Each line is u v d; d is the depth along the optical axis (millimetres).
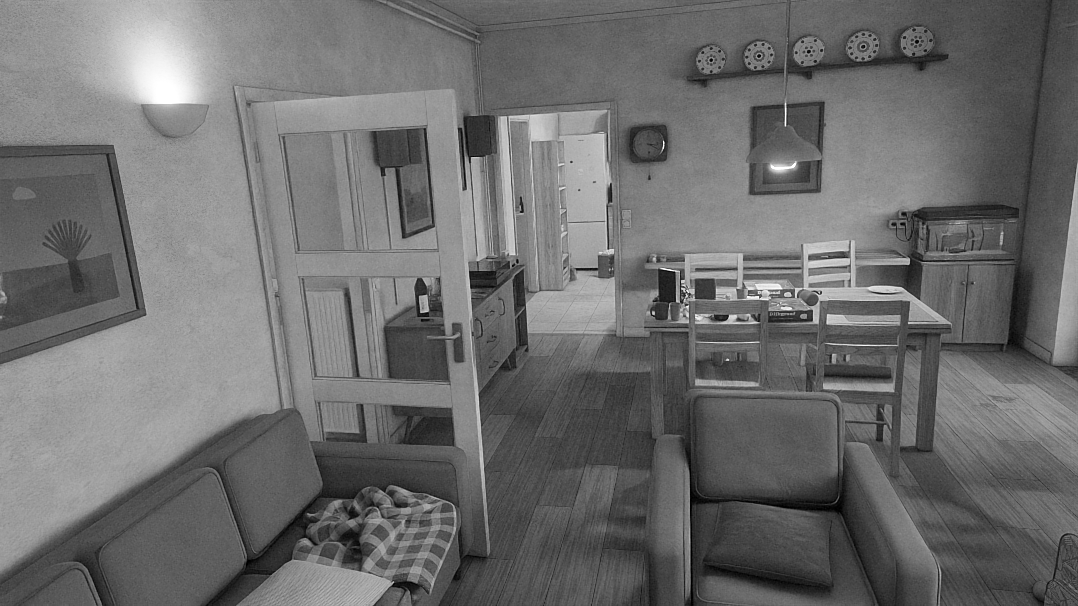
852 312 3522
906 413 4443
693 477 2682
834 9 5473
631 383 5223
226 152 2800
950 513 3318
